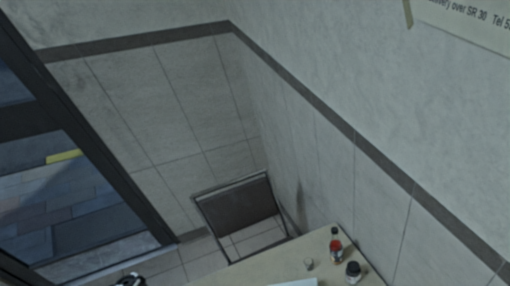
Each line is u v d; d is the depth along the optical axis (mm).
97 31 1231
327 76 846
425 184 677
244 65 1534
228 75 1588
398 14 531
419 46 522
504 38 394
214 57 1500
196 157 1811
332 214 1360
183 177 1858
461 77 477
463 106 498
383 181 834
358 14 621
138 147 1612
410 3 496
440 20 462
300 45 905
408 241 861
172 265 2111
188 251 2188
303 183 1551
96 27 1222
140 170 1700
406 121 639
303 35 862
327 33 751
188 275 2061
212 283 1127
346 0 634
